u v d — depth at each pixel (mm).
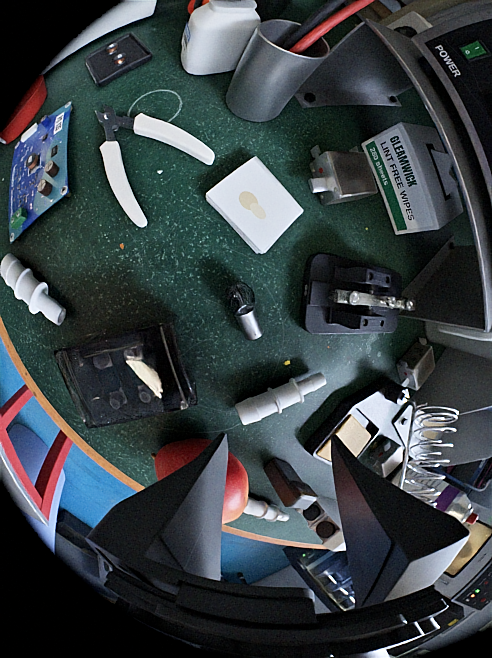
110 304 110
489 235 153
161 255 129
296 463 213
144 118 88
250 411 157
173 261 134
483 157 108
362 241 225
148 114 95
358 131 207
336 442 92
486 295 156
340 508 73
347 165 169
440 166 190
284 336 190
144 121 89
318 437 213
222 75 117
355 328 185
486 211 148
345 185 171
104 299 107
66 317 88
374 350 255
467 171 123
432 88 97
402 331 281
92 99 53
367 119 212
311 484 231
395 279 243
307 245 191
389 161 198
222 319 159
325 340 214
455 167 115
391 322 247
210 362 157
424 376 278
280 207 161
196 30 50
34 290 57
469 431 403
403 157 183
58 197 64
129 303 119
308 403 212
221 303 157
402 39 78
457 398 274
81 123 58
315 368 211
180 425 144
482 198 142
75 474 402
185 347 145
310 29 69
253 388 178
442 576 495
